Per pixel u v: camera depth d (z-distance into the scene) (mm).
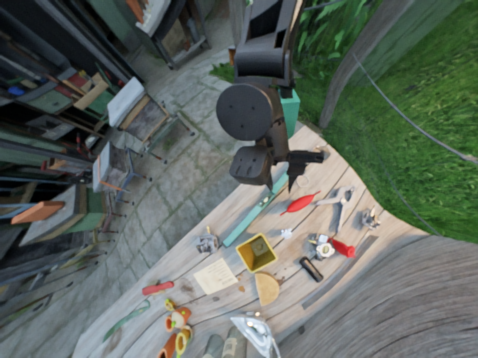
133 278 1447
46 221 1071
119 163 1241
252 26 104
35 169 2997
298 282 360
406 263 264
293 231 407
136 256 1498
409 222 792
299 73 1497
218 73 1892
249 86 101
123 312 496
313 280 346
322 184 413
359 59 524
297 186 434
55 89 2326
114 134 2785
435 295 228
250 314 332
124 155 1441
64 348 1469
